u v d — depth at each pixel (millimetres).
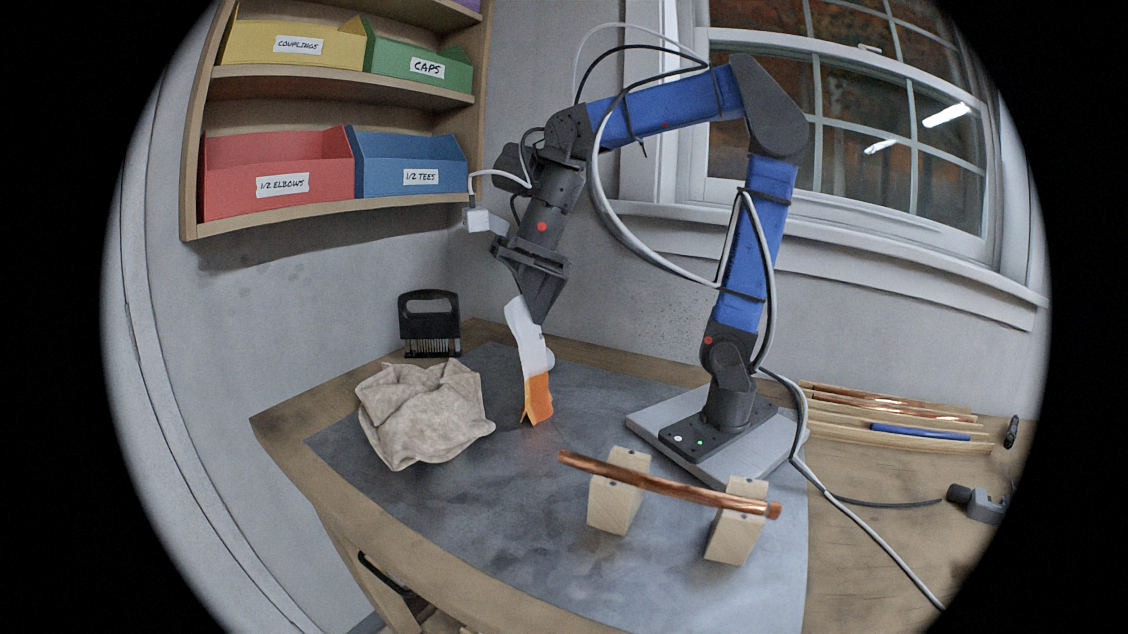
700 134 741
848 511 314
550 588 265
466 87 676
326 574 618
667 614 237
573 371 671
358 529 295
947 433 372
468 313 947
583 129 430
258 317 498
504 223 476
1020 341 352
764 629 203
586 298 793
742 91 334
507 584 267
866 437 432
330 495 329
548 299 524
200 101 222
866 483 357
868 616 174
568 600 254
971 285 416
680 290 704
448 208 894
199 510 341
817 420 493
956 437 359
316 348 623
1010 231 382
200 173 294
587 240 760
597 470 346
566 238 779
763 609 225
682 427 465
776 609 221
